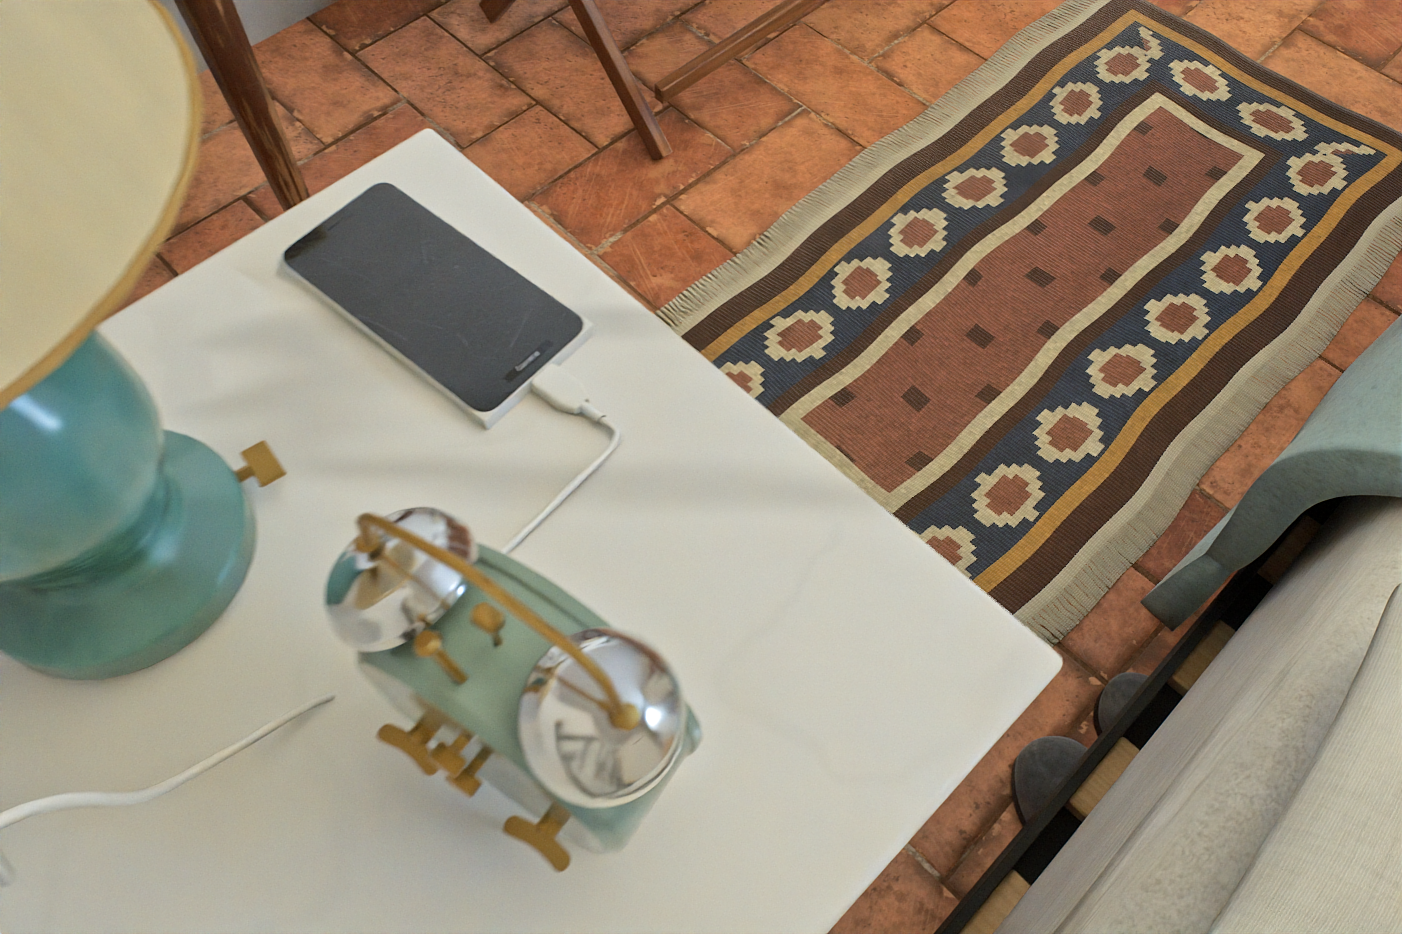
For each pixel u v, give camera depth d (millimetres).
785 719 422
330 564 454
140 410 372
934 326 1319
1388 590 547
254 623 440
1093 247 1388
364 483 474
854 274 1360
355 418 491
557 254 543
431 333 505
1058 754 1006
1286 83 1553
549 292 530
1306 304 1344
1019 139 1488
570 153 1473
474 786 337
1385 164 1472
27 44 227
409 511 321
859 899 987
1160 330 1320
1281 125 1509
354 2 1631
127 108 254
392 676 311
